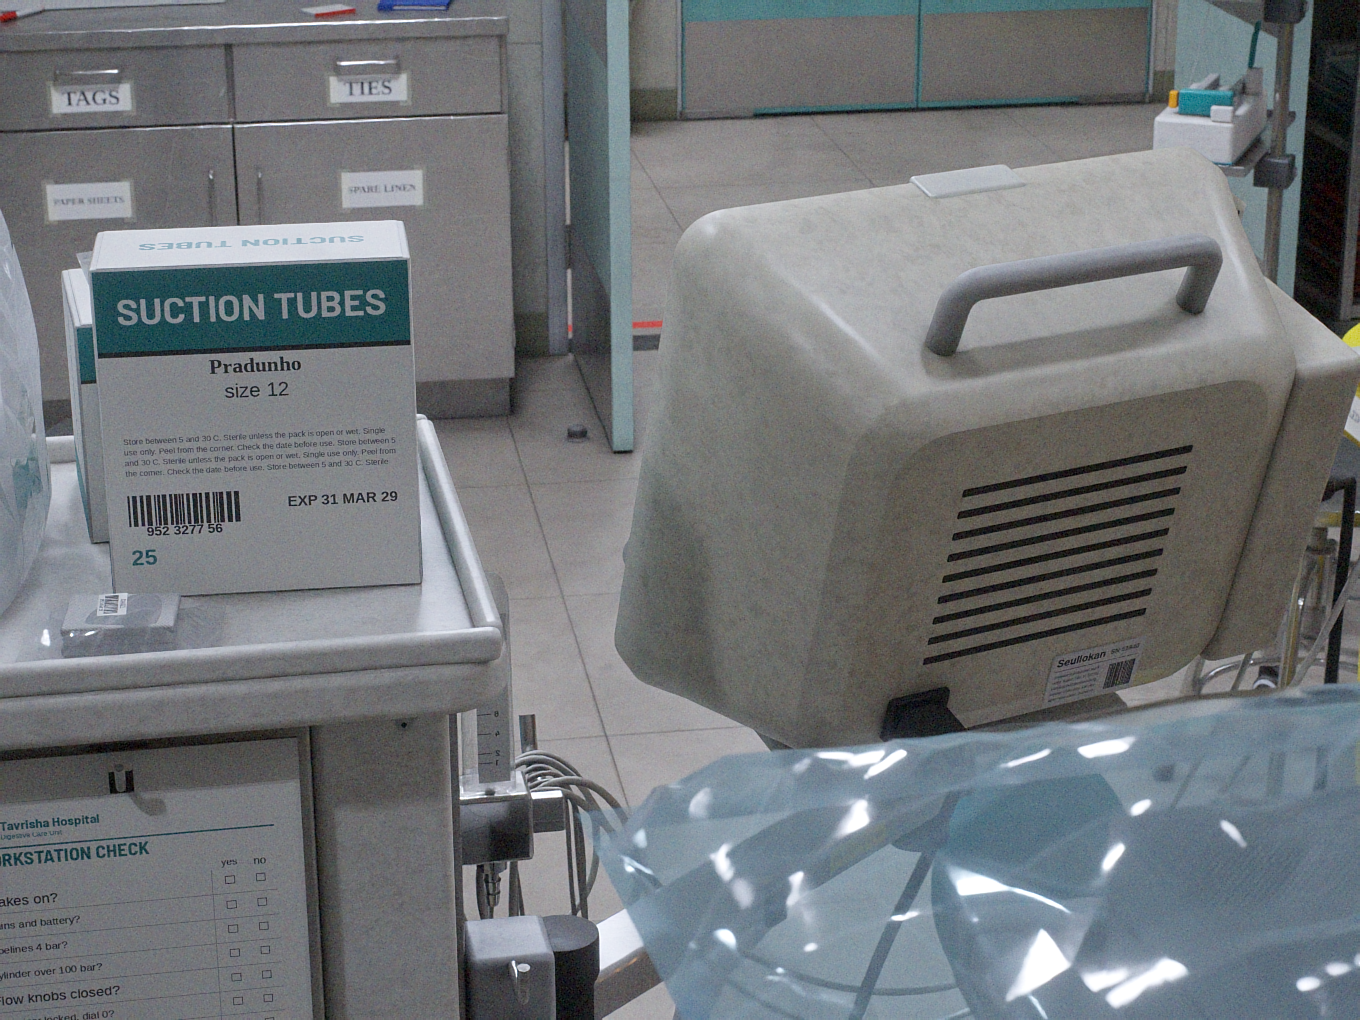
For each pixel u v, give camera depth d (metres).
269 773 1.209
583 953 1.363
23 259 5.655
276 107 5.634
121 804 1.201
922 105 8.825
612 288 5.626
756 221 1.399
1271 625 1.586
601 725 4.500
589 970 1.369
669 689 1.521
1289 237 5.805
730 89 8.716
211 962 1.232
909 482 1.365
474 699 1.195
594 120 5.736
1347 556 1.610
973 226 1.437
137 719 1.167
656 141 8.451
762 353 1.374
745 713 1.471
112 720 1.165
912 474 1.363
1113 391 1.401
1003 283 1.351
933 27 8.746
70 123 5.584
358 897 1.251
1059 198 1.468
